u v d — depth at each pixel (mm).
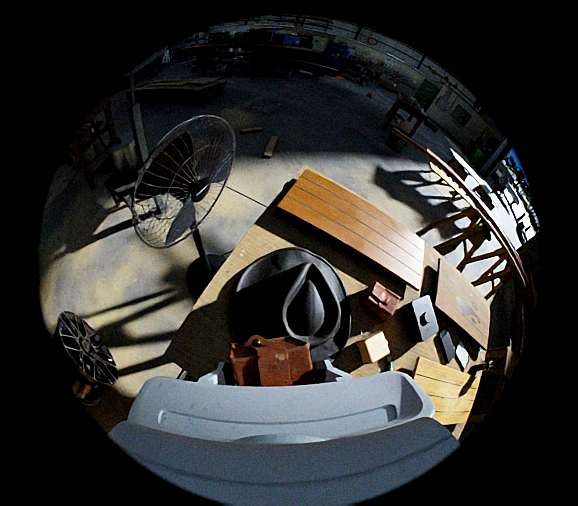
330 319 446
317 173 804
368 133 2705
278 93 2804
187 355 441
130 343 964
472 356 609
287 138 2093
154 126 1855
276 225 651
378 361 535
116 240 1202
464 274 1891
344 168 2054
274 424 92
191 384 120
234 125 2046
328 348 520
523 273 1195
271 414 99
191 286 1207
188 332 466
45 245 897
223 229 1440
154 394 97
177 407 92
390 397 103
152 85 1996
